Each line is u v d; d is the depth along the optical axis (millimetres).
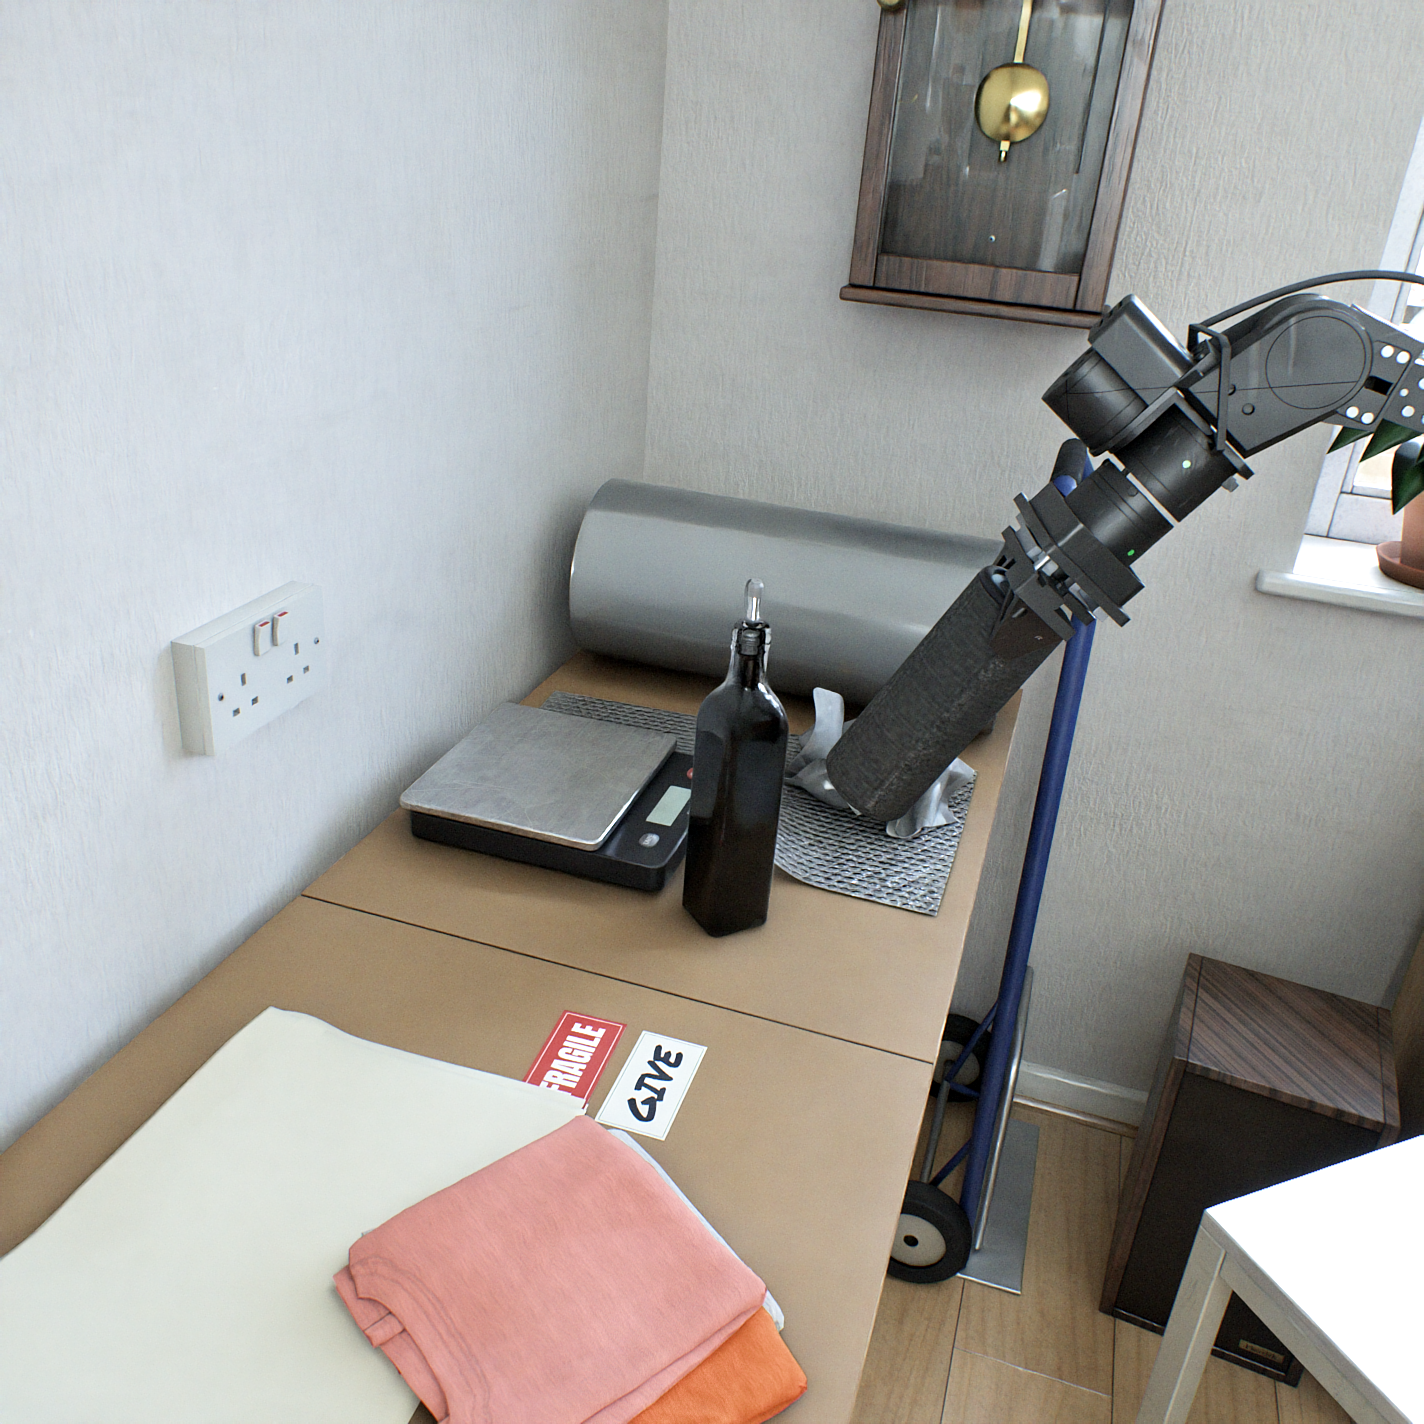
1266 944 1772
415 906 1068
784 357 1666
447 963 1002
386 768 1241
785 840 1212
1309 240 1433
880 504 1702
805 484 1723
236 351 906
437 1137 833
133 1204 757
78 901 862
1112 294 1516
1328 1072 1455
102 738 854
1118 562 737
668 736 1279
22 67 691
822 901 1122
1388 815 1651
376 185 1031
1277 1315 922
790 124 1555
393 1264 711
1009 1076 1582
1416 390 686
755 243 1622
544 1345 674
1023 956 1457
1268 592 1562
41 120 710
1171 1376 1032
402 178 1065
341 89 963
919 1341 1578
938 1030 973
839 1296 745
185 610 909
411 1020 937
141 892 924
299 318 969
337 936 1023
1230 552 1587
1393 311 1615
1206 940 1797
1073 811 1785
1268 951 1775
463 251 1186
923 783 836
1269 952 1775
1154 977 1845
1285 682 1627
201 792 968
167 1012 925
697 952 1040
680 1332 680
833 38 1504
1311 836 1693
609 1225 740
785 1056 932
